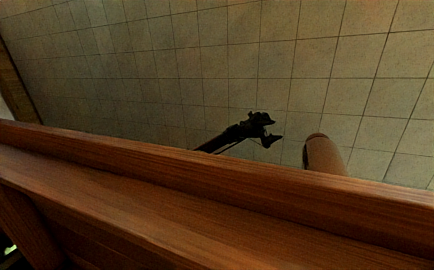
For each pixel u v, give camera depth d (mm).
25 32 2782
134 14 1956
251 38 1612
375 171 1658
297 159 1904
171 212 251
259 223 228
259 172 222
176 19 1802
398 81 1347
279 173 218
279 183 214
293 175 213
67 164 385
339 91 1517
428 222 168
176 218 241
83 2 2149
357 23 1307
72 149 376
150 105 2395
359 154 1653
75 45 2483
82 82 2737
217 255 193
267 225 225
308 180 203
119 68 2347
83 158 373
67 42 2518
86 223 520
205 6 1651
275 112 1794
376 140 1555
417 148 1467
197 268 194
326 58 1460
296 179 206
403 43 1258
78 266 767
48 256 711
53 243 721
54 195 294
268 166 233
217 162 247
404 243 185
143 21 1949
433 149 1430
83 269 754
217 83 1907
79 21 2287
